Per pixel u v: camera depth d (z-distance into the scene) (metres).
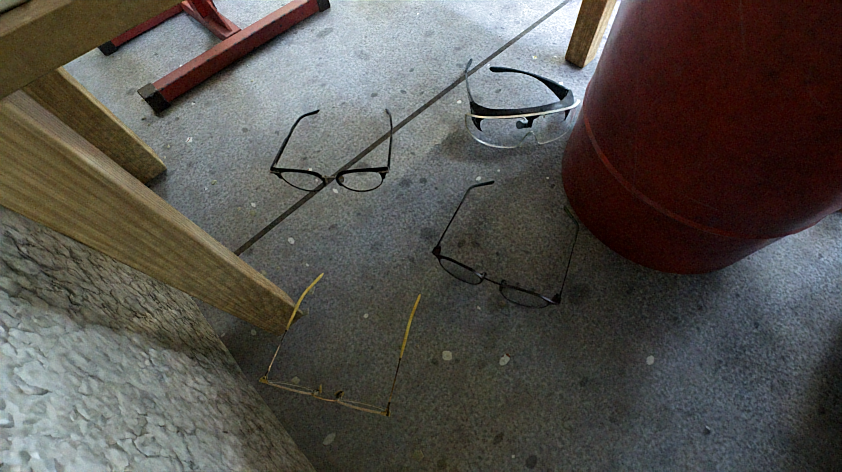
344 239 0.427
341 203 0.449
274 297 0.324
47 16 0.114
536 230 0.424
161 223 0.194
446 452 0.327
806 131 0.202
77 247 0.269
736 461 0.314
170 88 0.523
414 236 0.426
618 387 0.346
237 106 0.531
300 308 0.391
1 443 0.121
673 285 0.389
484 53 0.564
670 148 0.270
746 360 0.352
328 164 0.476
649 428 0.329
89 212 0.163
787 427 0.324
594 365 0.356
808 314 0.369
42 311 0.188
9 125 0.124
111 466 0.152
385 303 0.391
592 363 0.357
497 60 0.556
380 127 0.502
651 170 0.297
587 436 0.328
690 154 0.260
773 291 0.382
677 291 0.386
